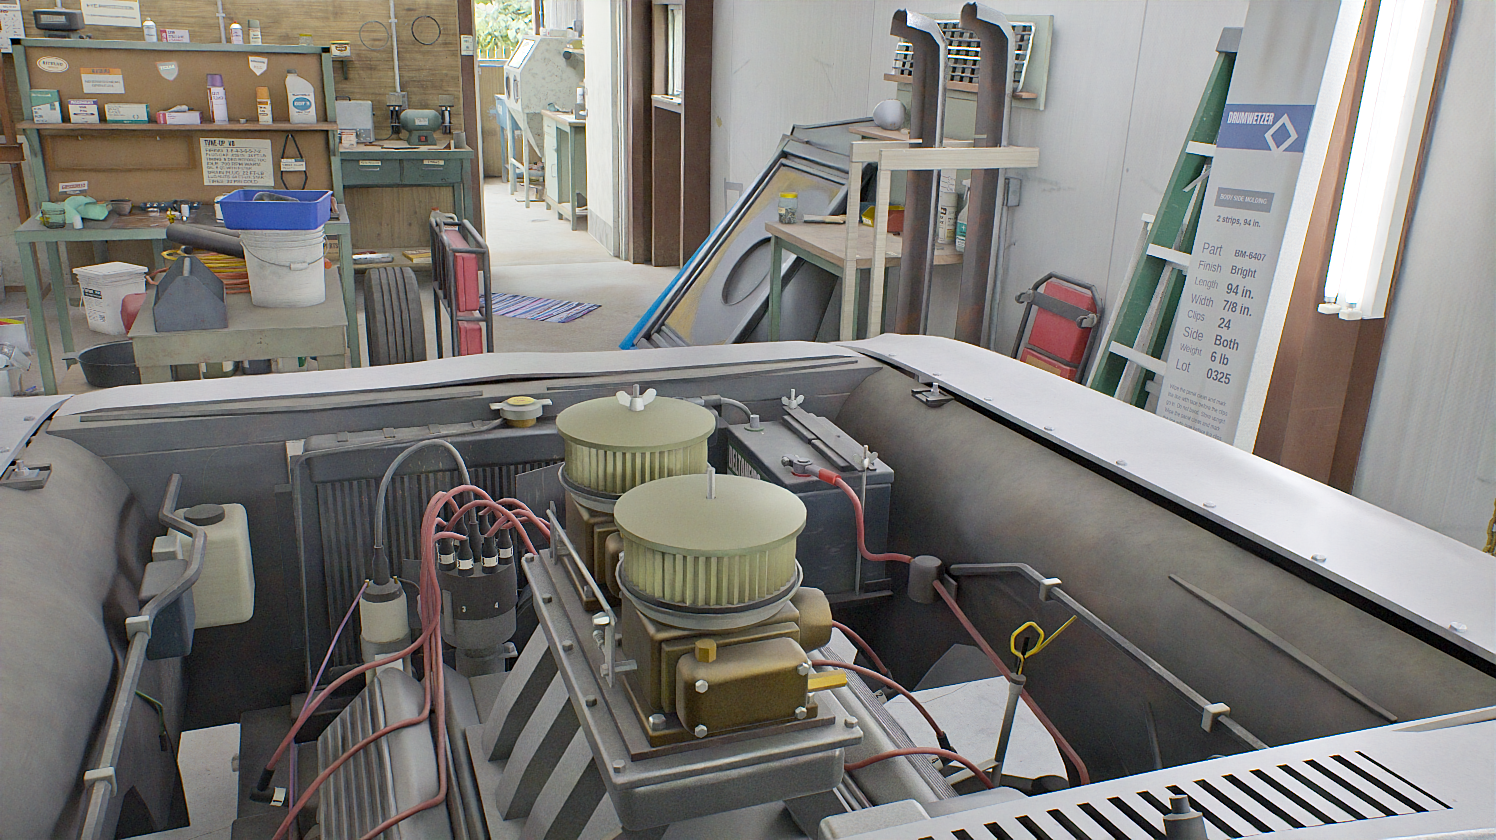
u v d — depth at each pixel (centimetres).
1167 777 84.7
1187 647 126.0
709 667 87.8
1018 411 173.2
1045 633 142.4
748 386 200.1
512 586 145.2
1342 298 272.2
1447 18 275.3
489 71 1255.2
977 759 299.7
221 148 522.4
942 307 514.3
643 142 846.4
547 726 112.6
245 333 333.4
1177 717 125.2
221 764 289.0
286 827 118.1
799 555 173.8
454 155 739.1
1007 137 429.8
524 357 206.1
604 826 95.8
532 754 112.7
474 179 814.0
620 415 113.1
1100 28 397.6
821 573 176.2
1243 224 271.4
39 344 473.9
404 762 118.8
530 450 182.2
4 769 97.4
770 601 91.7
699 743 92.3
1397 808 81.7
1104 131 399.5
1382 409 304.8
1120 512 143.5
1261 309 265.2
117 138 507.8
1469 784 85.1
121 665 129.6
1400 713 105.6
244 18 736.6
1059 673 140.0
